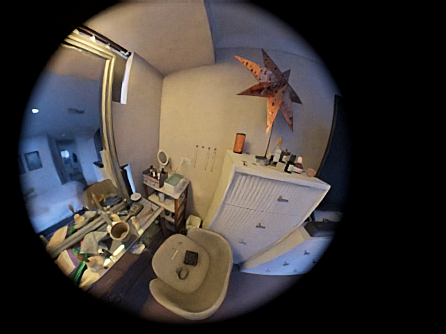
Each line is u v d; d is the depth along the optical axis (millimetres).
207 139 746
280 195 244
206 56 428
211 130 708
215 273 222
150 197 898
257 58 334
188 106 729
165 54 424
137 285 272
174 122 836
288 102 257
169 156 980
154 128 860
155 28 193
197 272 255
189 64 548
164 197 860
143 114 676
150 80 606
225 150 702
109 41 181
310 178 179
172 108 801
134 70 431
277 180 244
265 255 293
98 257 153
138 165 755
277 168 298
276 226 267
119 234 304
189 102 713
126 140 585
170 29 211
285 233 239
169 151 961
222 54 439
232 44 356
